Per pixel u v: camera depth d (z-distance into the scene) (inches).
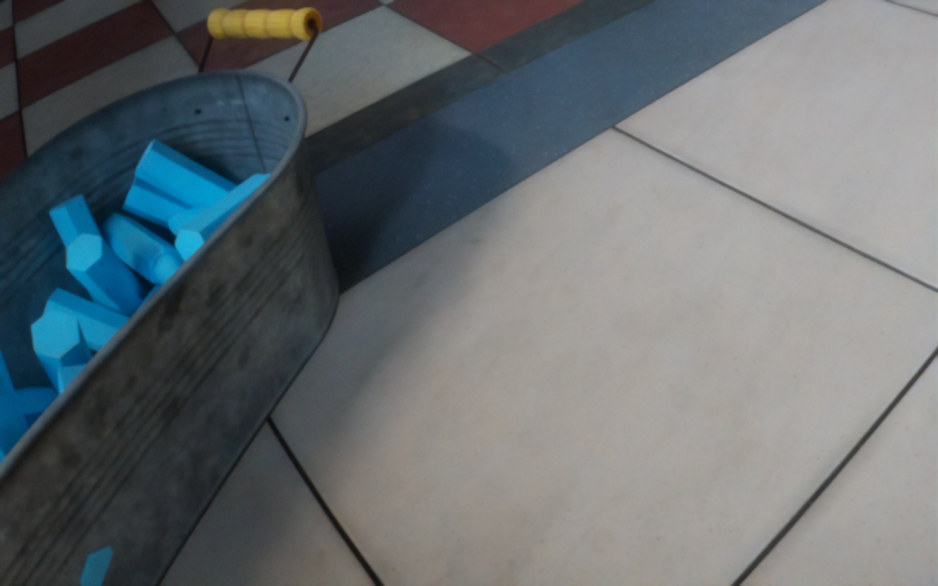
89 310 12.94
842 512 12.37
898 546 11.80
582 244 18.16
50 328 10.01
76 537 8.48
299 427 13.49
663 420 14.01
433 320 16.07
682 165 20.73
